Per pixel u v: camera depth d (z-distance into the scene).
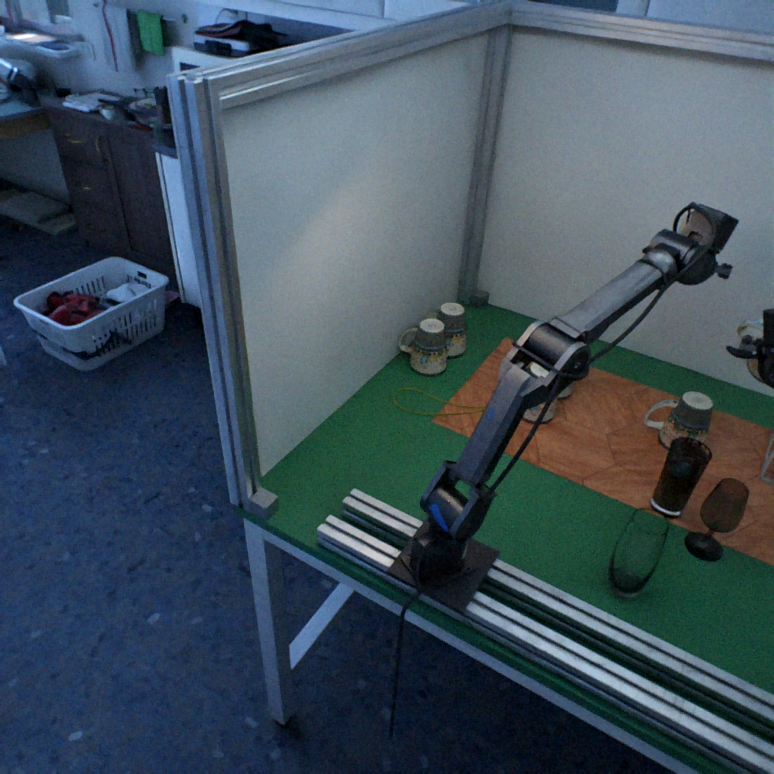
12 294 3.367
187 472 2.430
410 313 1.604
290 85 0.890
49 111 3.327
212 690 1.789
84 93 3.471
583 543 1.179
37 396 2.736
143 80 3.355
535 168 1.573
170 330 3.170
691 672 0.949
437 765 1.663
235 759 1.653
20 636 1.889
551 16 1.360
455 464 1.015
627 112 1.405
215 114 0.795
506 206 1.662
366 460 1.322
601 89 1.409
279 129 0.962
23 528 2.194
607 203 1.525
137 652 1.866
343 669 1.853
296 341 1.205
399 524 1.143
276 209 1.021
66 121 3.292
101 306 3.053
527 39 1.436
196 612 1.975
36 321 2.821
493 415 0.934
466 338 1.622
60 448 2.500
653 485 1.301
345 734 1.713
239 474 1.147
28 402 2.703
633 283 0.971
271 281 1.076
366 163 1.196
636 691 0.923
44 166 4.231
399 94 1.209
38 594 2.000
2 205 4.068
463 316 1.573
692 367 1.620
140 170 3.181
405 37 1.088
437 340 1.506
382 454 1.338
